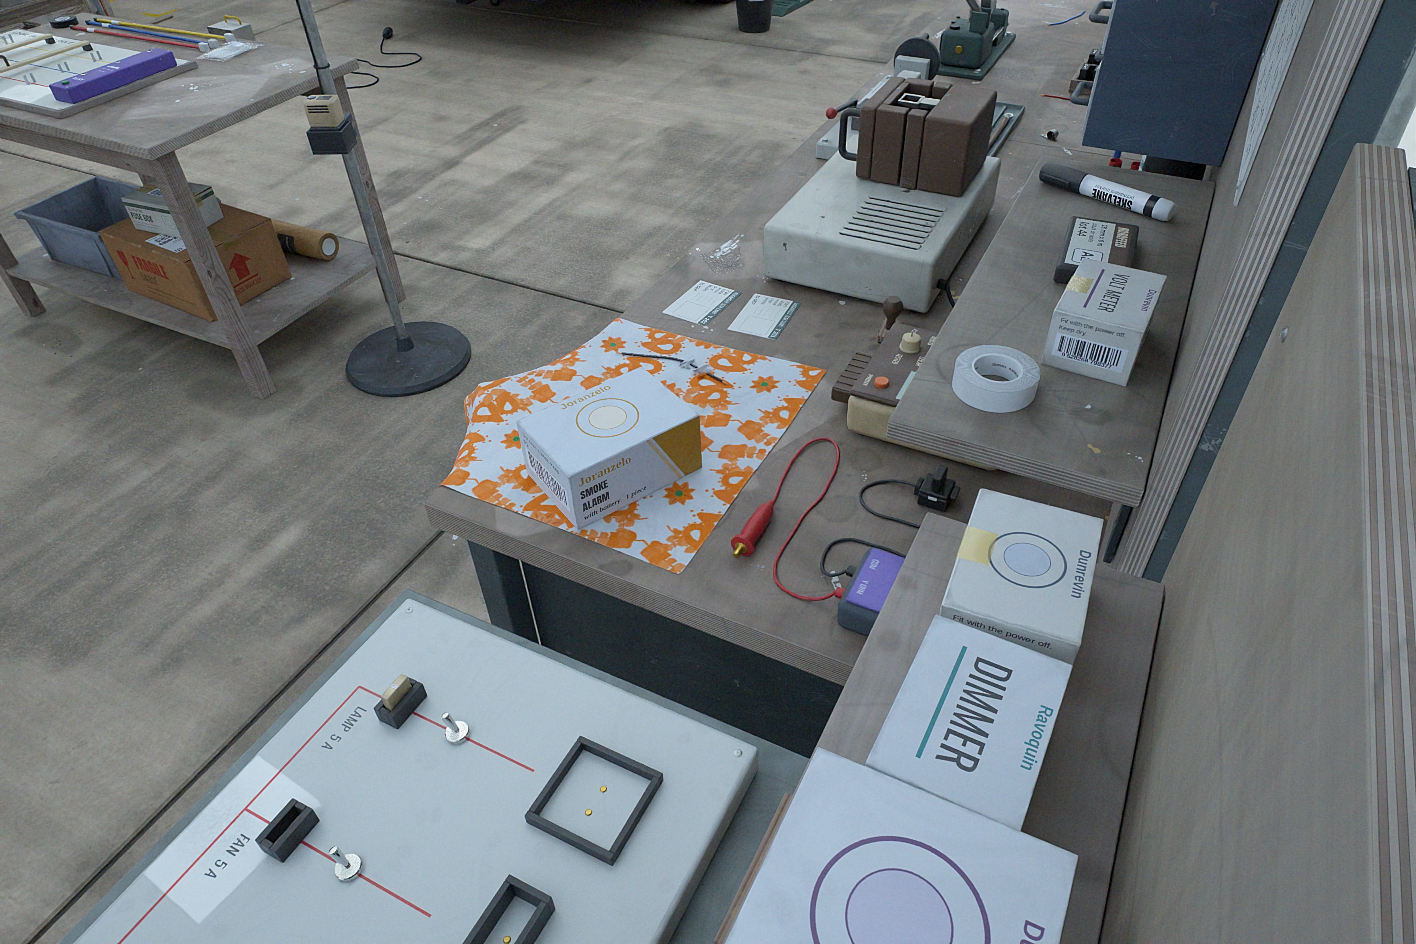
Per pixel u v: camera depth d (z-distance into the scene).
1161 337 0.750
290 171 3.957
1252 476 0.370
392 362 2.799
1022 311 0.784
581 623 1.188
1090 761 0.437
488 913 0.706
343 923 0.724
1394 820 0.162
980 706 0.404
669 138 4.124
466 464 1.108
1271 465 0.340
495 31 5.367
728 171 3.848
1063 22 2.331
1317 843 0.182
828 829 0.337
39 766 1.834
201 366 2.870
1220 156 0.979
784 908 0.316
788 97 4.465
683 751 0.830
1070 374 0.715
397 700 0.853
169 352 2.933
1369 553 0.209
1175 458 0.591
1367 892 0.154
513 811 0.791
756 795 0.836
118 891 0.784
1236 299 0.514
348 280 2.898
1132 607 0.506
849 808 0.343
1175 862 0.294
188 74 2.567
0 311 3.147
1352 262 0.313
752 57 4.915
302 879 0.751
